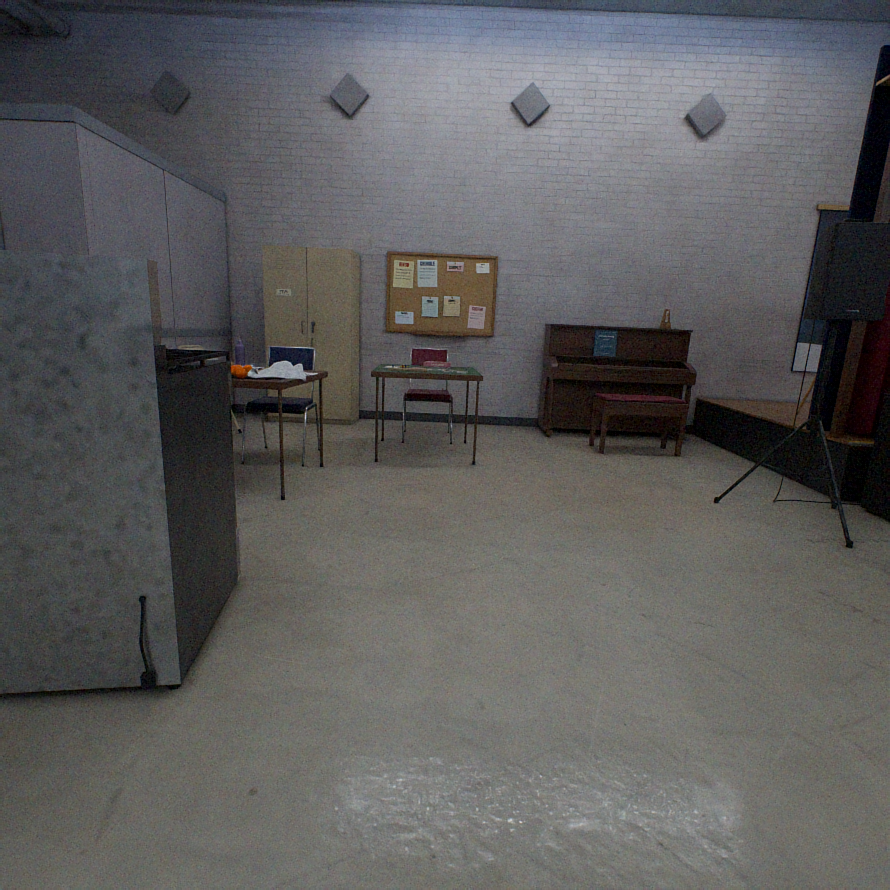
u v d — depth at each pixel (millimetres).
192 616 1582
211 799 1165
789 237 5493
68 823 1096
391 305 5712
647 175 5389
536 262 5596
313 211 5527
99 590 1397
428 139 5354
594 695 1558
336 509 3023
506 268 5616
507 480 3770
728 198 5422
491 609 2013
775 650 1829
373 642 1770
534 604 2065
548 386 5526
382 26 5141
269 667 1618
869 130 3532
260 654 1679
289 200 5508
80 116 3423
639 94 5228
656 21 5087
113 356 1274
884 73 3456
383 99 5282
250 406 3856
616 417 5585
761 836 1137
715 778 1282
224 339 5664
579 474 4021
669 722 1462
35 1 5151
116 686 1465
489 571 2331
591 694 1562
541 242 5551
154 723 1375
